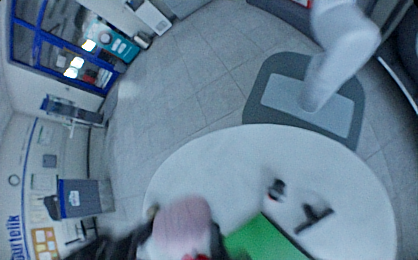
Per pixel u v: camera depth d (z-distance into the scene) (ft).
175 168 0.988
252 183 0.677
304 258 0.369
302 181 0.535
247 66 2.654
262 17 2.636
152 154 3.762
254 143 0.718
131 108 5.237
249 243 0.558
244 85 2.617
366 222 0.252
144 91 4.866
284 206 0.554
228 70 2.902
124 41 5.663
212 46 3.363
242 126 0.775
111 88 8.641
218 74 3.033
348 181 0.388
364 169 0.342
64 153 7.598
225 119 2.710
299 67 1.219
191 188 0.878
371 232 0.209
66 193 3.119
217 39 3.327
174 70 4.041
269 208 0.593
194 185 0.870
